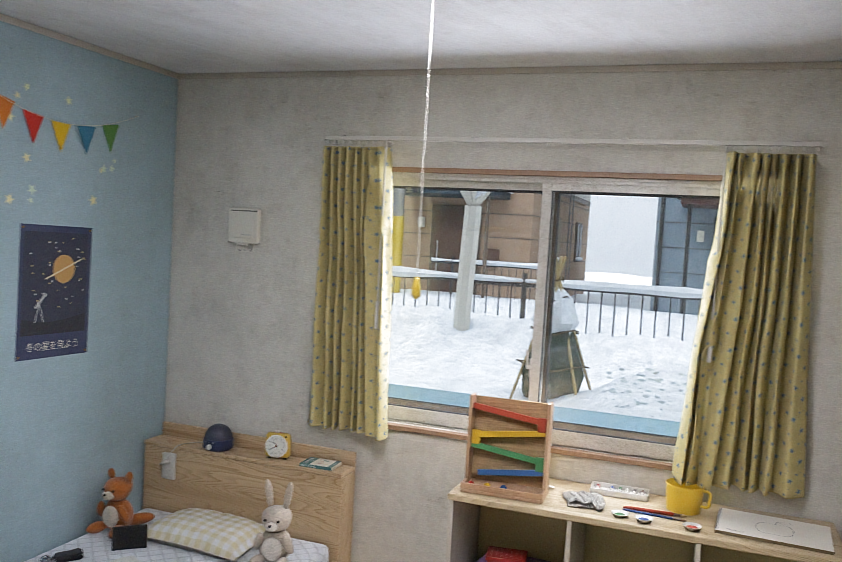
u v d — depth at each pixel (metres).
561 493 2.964
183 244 3.733
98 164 3.279
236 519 3.347
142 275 3.581
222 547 3.126
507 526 3.217
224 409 3.688
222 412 3.692
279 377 3.581
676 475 2.885
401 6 2.415
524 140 3.059
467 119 3.237
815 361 2.828
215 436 3.526
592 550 3.102
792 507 2.871
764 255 2.765
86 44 3.157
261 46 3.051
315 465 3.370
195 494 3.580
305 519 3.390
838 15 2.253
